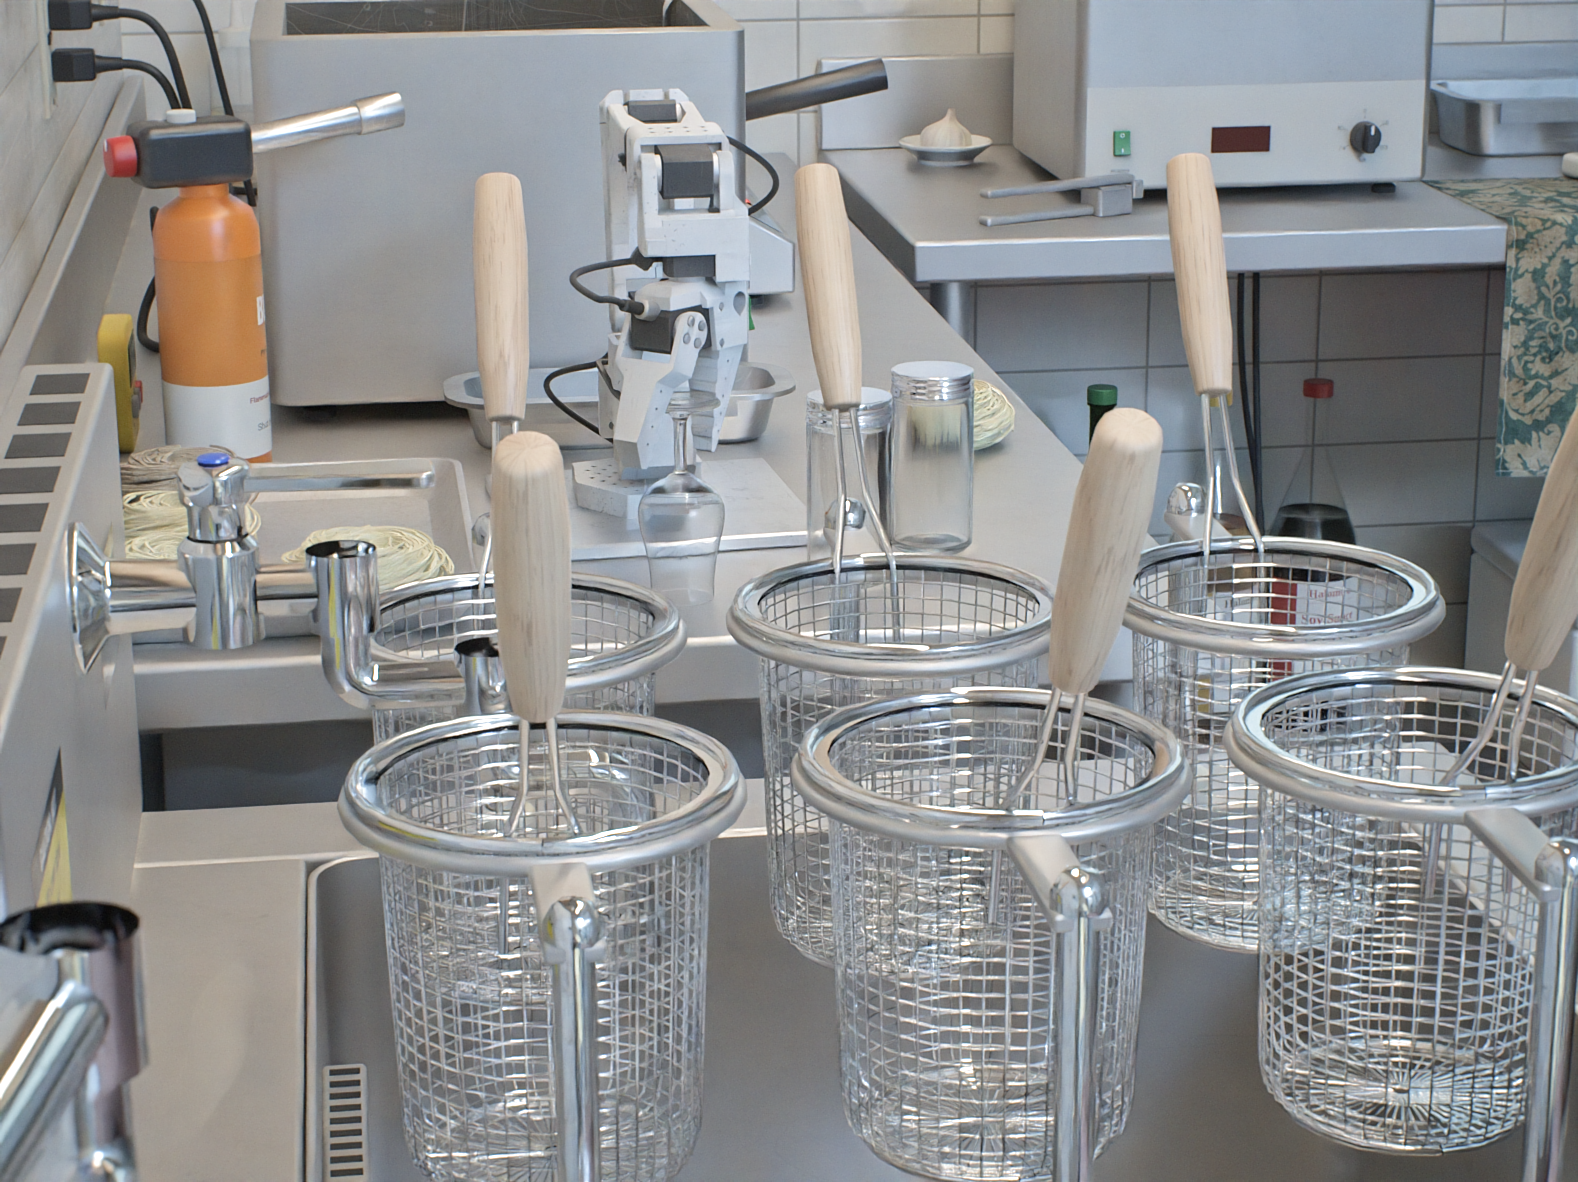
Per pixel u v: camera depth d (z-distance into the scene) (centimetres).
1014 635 139.7
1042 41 315.5
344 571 128.7
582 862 115.4
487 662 130.7
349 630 129.5
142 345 245.6
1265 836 128.3
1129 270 291.1
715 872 159.8
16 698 106.3
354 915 157.4
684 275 173.3
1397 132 307.6
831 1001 162.6
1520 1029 134.4
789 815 151.8
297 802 180.8
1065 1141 112.9
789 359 239.4
